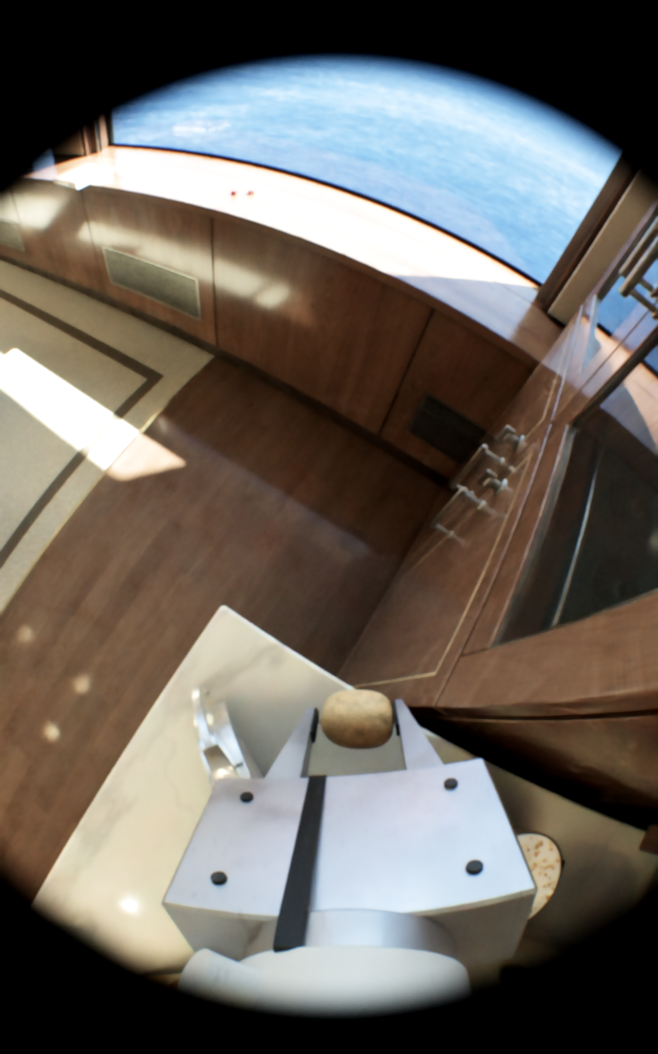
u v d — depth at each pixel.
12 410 1.358
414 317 0.959
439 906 0.093
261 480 1.413
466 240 0.993
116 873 0.246
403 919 0.088
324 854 0.124
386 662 0.650
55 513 1.253
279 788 0.166
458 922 0.091
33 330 1.516
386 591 1.215
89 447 1.357
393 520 1.436
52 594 1.161
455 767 0.165
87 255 1.319
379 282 0.921
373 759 0.321
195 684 0.321
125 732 1.063
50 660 1.089
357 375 1.240
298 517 1.387
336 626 1.281
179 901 0.098
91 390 1.441
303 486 1.428
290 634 1.252
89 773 0.992
